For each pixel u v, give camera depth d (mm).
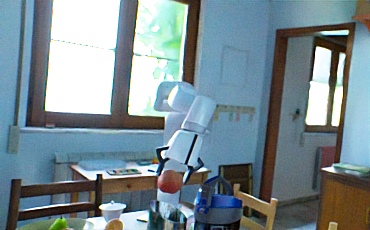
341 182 2726
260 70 4092
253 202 1874
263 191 4025
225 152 3853
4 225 2557
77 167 2624
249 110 4012
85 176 2410
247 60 3943
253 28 3962
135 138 3146
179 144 1185
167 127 1637
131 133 3069
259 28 4023
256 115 4115
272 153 4064
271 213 1736
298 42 4502
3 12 2438
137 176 2574
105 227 1423
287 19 3900
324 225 2817
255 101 4083
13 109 2513
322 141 5064
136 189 2607
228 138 3862
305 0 3727
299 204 4768
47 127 2648
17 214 1644
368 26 2958
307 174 4895
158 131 3243
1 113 2474
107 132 2928
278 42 3972
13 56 2487
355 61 3256
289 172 4624
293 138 4612
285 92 4420
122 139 3066
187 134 1201
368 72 3154
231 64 3795
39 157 2645
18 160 2562
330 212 2782
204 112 1223
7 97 2485
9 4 2455
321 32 3562
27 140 2584
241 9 3822
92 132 2846
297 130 4652
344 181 2707
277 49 3978
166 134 1642
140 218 1634
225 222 1221
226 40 3722
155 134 3224
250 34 3939
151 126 3327
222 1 3644
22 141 2565
